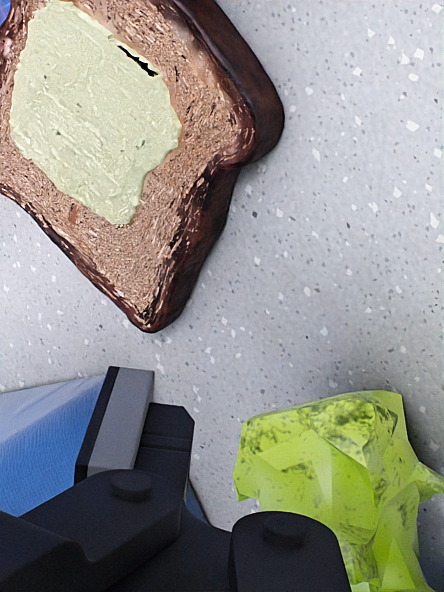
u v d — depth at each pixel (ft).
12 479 1.352
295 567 0.437
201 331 1.426
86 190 1.373
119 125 1.299
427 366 1.225
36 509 0.456
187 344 1.451
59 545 0.402
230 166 1.234
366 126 1.160
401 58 1.105
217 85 1.201
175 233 1.325
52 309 1.601
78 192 1.383
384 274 1.216
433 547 1.315
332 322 1.286
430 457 1.269
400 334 1.232
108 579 0.437
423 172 1.138
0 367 1.737
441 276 1.171
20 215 1.568
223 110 1.212
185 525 0.491
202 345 1.435
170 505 0.470
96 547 0.435
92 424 0.539
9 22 1.343
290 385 1.364
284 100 1.213
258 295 1.342
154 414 0.589
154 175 1.307
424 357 1.223
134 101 1.267
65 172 1.383
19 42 1.351
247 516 0.469
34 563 0.391
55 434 1.413
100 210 1.378
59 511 0.456
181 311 1.428
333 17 1.136
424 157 1.131
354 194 1.202
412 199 1.158
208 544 0.478
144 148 1.288
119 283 1.415
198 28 1.181
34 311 1.629
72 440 1.418
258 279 1.333
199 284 1.398
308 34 1.163
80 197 1.385
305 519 0.471
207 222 1.295
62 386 1.578
